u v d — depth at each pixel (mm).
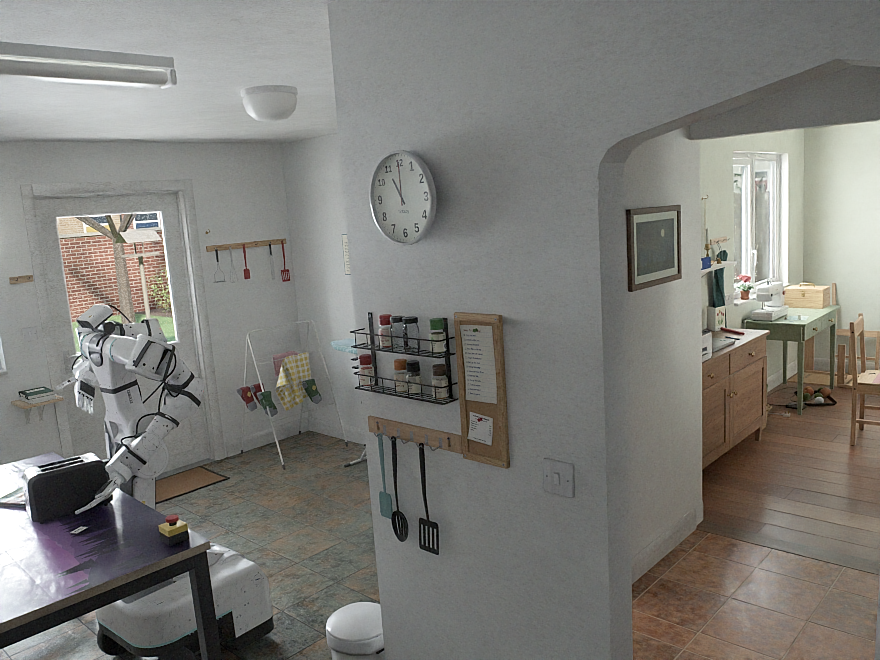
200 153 5331
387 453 2204
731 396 4559
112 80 2410
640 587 3353
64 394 4737
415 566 2205
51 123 3834
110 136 4564
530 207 1695
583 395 1682
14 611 1934
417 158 1855
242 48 2509
